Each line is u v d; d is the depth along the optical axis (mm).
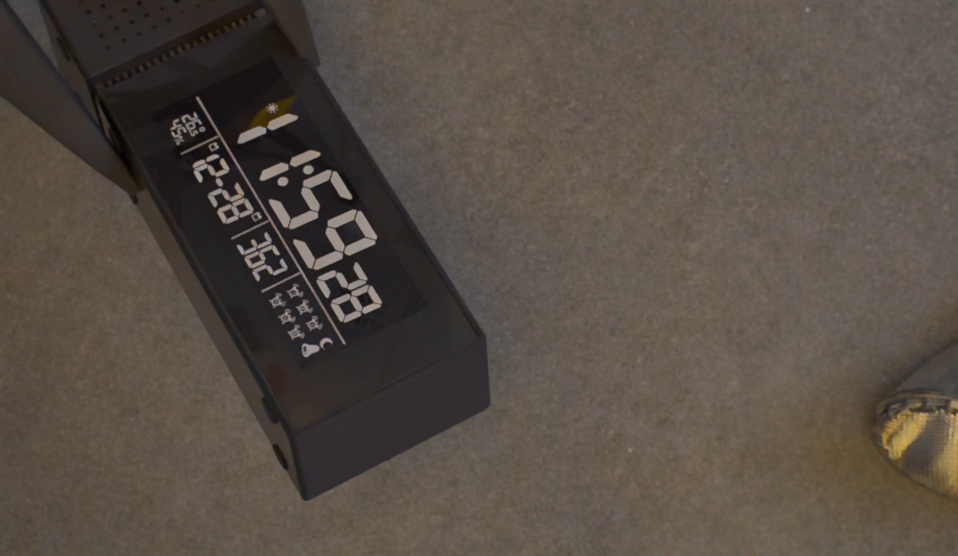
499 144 920
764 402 908
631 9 924
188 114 785
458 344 736
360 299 746
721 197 916
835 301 911
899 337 909
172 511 909
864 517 903
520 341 912
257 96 787
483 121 921
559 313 913
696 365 910
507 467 908
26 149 924
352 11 927
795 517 903
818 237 914
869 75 920
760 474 905
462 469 908
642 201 917
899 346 909
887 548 901
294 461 740
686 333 911
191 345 915
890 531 902
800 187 916
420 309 743
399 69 924
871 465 905
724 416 908
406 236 756
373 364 734
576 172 918
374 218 760
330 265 753
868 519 902
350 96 924
